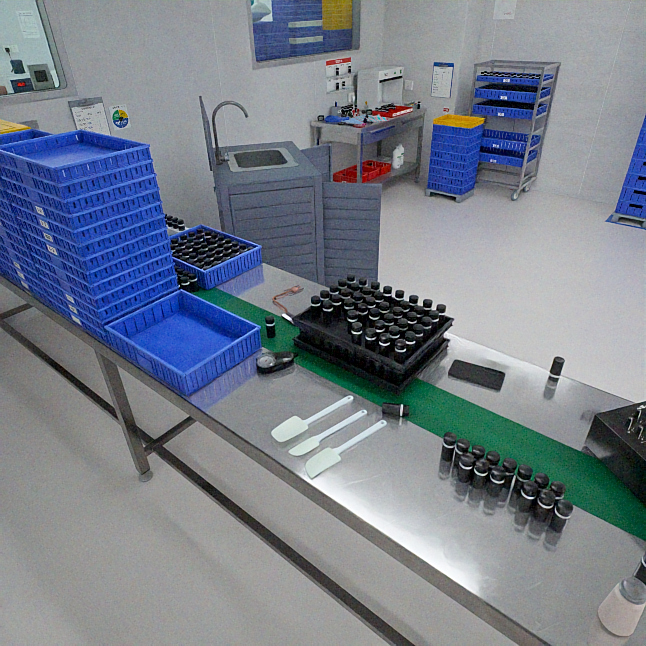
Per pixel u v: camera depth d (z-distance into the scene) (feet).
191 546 6.142
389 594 5.584
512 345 9.526
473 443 3.940
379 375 4.556
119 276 5.058
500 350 9.400
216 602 5.557
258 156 10.955
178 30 11.240
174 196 12.639
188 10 11.264
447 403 4.338
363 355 4.500
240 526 6.361
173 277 5.579
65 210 4.463
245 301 5.922
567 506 3.172
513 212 15.428
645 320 10.141
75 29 9.613
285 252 9.976
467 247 13.337
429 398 4.398
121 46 10.390
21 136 6.236
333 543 6.128
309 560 5.949
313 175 9.263
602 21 13.999
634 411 3.732
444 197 16.758
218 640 5.223
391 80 17.122
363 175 15.986
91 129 10.436
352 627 5.299
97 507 6.658
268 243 9.777
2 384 8.912
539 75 14.477
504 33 15.712
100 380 8.939
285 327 5.423
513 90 15.098
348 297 5.064
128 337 5.283
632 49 13.849
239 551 6.070
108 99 10.547
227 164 10.045
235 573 5.836
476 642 5.145
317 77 15.197
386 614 5.403
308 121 15.540
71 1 9.401
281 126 14.712
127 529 6.365
